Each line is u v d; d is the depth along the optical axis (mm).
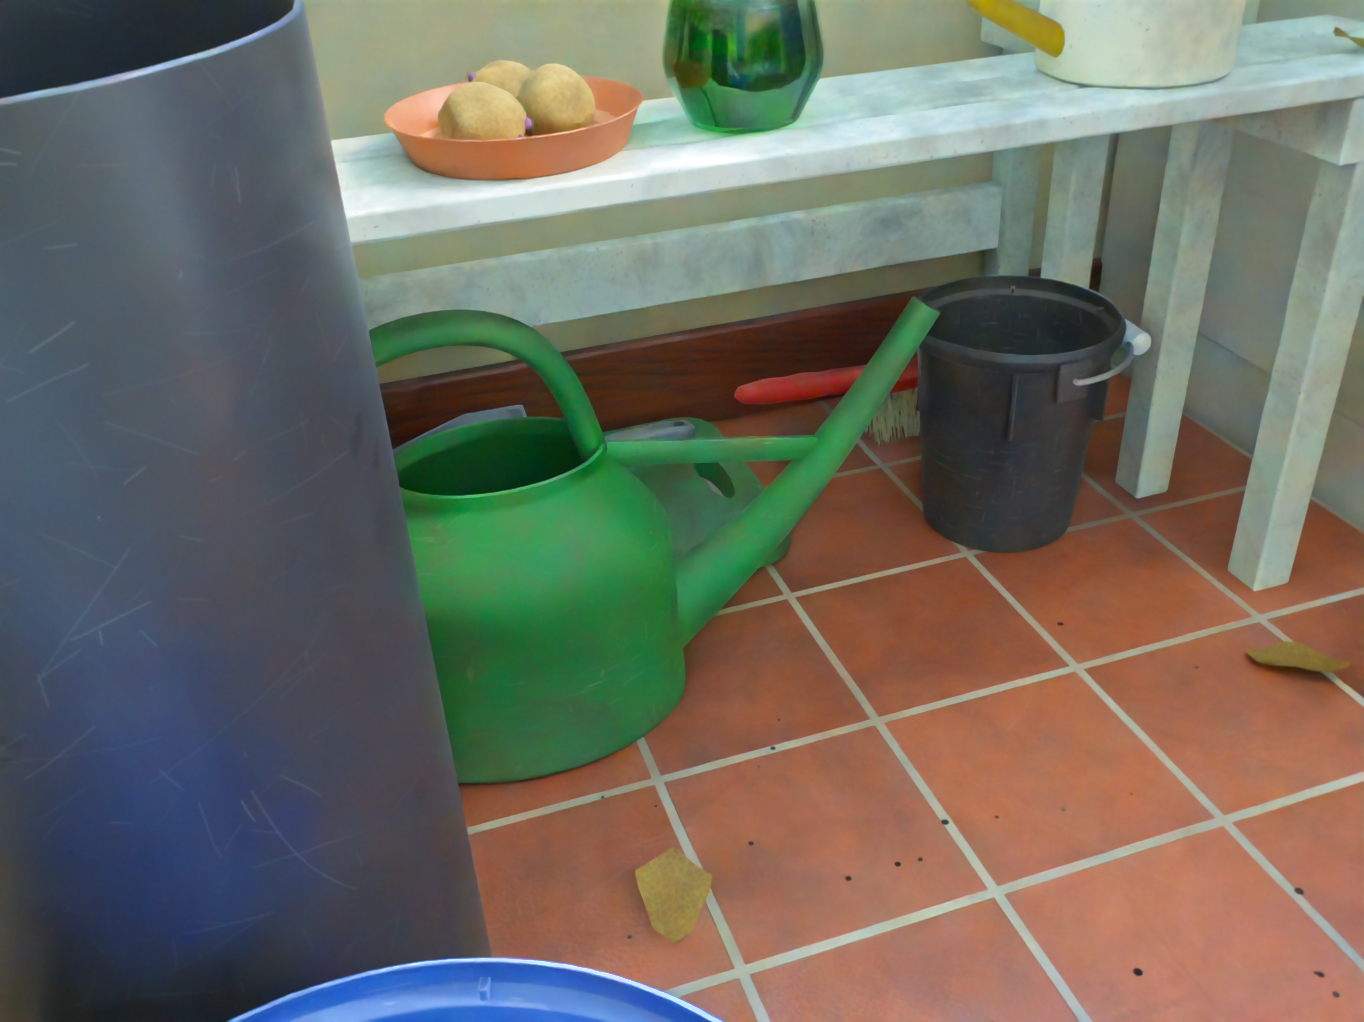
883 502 1043
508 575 706
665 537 768
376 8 920
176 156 272
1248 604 900
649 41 996
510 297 1024
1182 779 754
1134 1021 615
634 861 718
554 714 755
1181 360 967
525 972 368
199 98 274
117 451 283
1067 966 644
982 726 803
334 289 336
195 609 312
